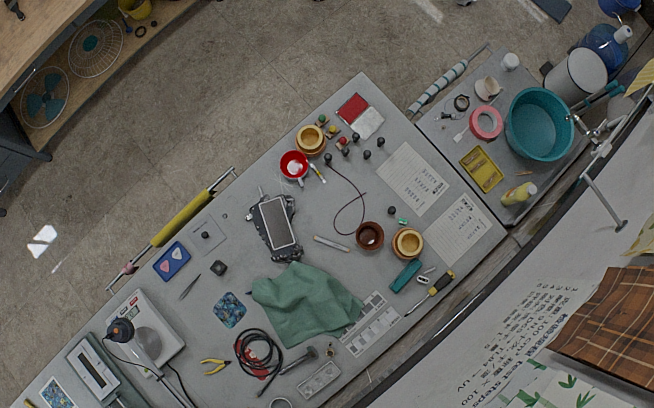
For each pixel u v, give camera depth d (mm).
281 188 1615
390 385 1279
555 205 1372
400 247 1510
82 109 2464
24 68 1627
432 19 2502
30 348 2345
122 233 2404
